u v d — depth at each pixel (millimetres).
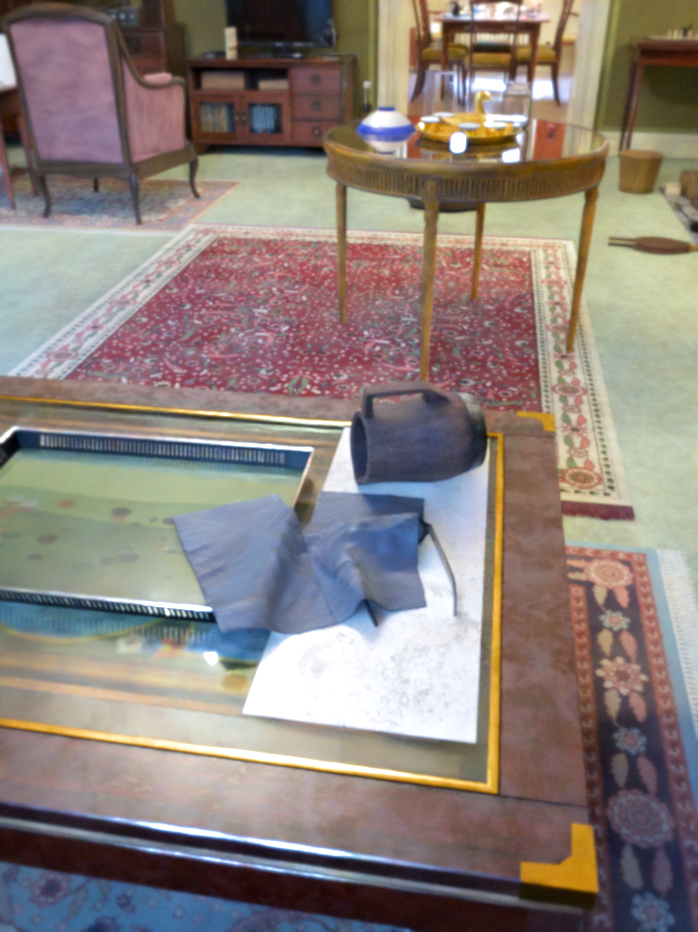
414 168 2234
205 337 2909
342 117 5484
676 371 2680
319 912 765
